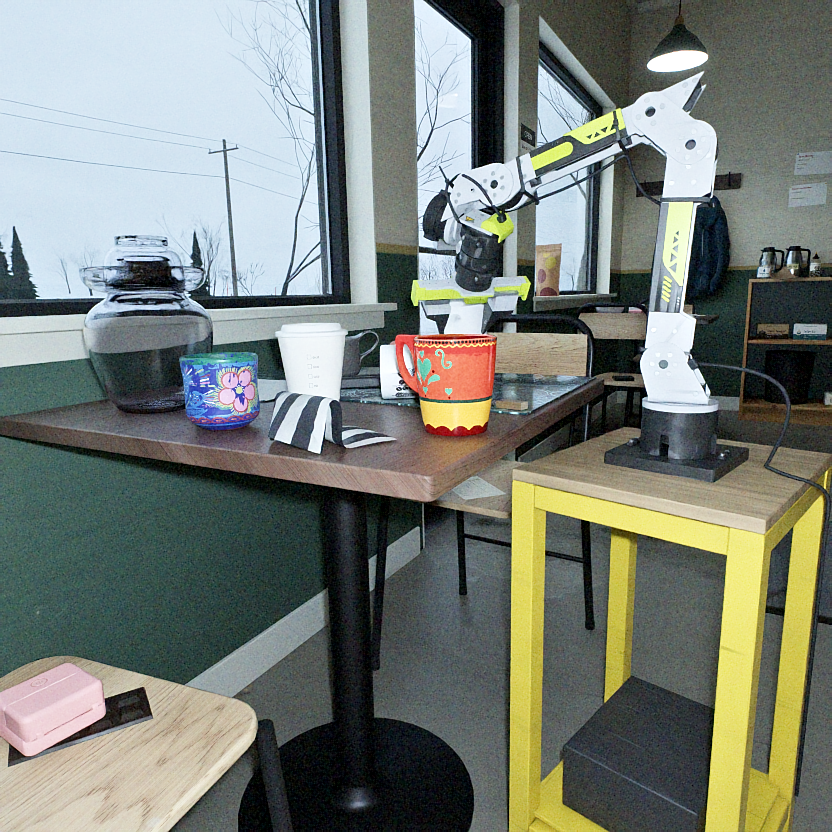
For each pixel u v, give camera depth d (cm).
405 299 200.4
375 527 194.8
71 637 108.7
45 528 103.3
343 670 105.4
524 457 312.6
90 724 64.9
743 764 67.9
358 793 109.4
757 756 121.9
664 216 77.0
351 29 173.5
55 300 114.9
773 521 64.9
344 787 110.1
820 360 434.4
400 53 186.9
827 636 163.1
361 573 103.0
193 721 66.6
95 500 110.8
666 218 76.9
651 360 80.5
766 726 130.2
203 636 135.6
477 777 118.1
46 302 109.7
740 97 430.5
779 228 433.2
